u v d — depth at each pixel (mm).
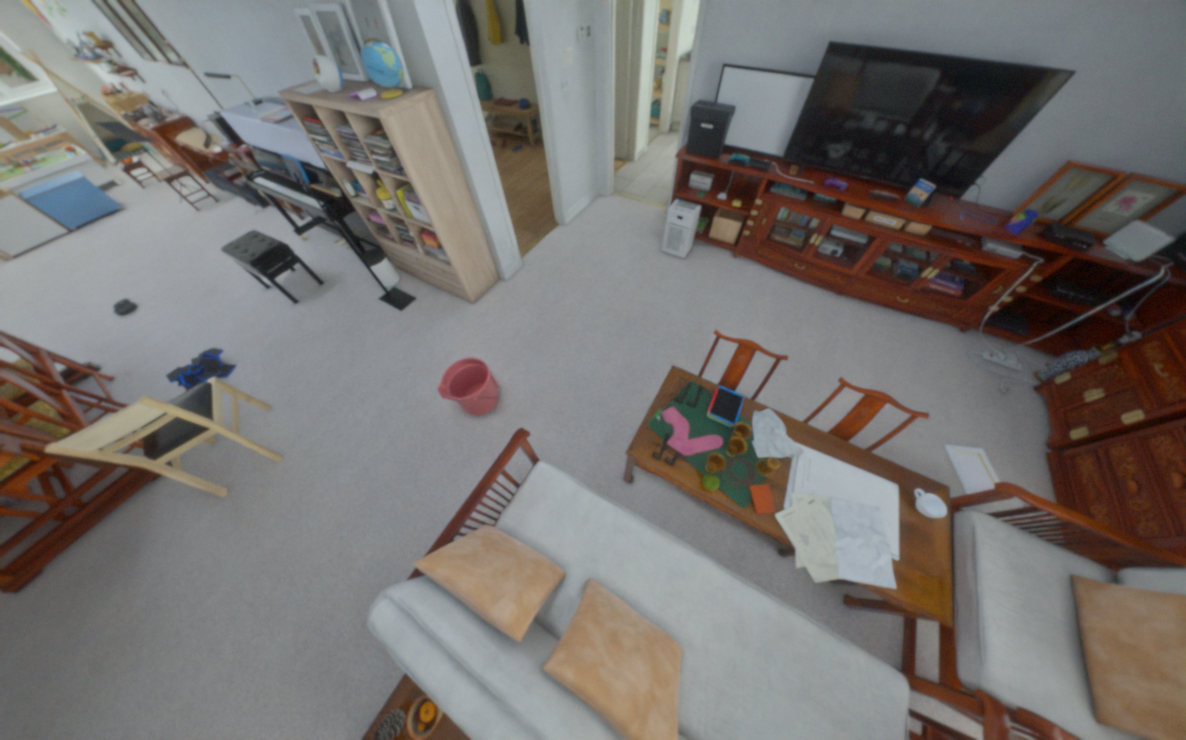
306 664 1458
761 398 2203
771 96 2247
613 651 962
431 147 1910
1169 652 926
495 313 2741
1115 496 1524
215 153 3432
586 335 2571
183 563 1709
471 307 2793
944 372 2271
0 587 1583
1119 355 1754
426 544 1750
